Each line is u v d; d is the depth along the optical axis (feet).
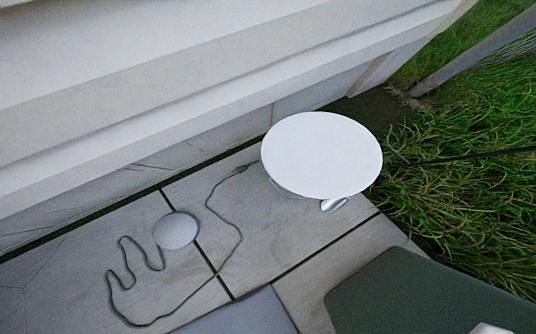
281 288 1.360
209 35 0.494
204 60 0.560
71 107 0.488
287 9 0.540
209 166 1.712
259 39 0.591
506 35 1.241
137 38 0.421
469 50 1.453
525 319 0.680
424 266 1.133
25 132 0.490
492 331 0.636
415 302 0.949
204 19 0.456
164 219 1.468
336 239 1.500
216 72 0.634
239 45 0.573
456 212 1.503
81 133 0.590
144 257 1.399
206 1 0.426
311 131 0.988
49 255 1.415
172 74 0.550
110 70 0.449
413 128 1.917
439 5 1.039
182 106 0.745
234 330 1.243
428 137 1.594
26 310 1.285
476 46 1.402
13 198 0.732
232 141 1.596
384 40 1.072
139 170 1.203
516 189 1.443
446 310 0.841
